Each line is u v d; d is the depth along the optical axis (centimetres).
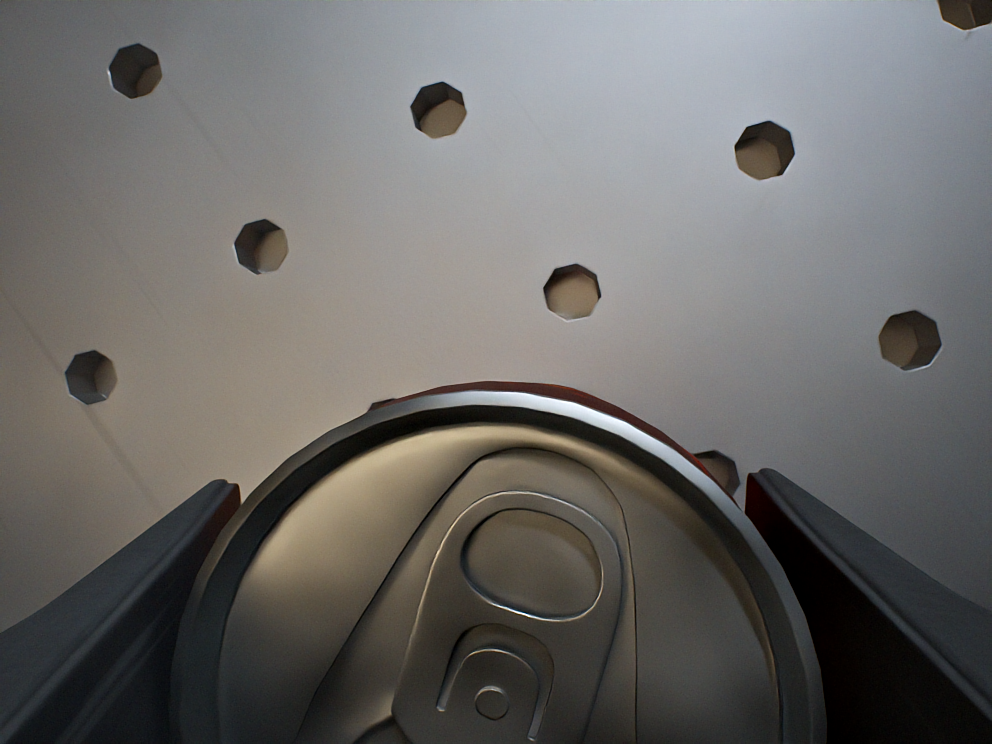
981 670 5.4
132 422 19.7
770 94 18.2
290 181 19.3
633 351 18.5
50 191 19.9
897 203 17.9
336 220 19.2
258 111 19.3
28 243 19.9
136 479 19.7
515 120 18.7
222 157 19.4
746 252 18.2
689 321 18.4
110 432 19.8
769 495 8.3
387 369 19.1
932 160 17.8
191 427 19.6
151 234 19.6
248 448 19.4
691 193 18.3
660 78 18.4
